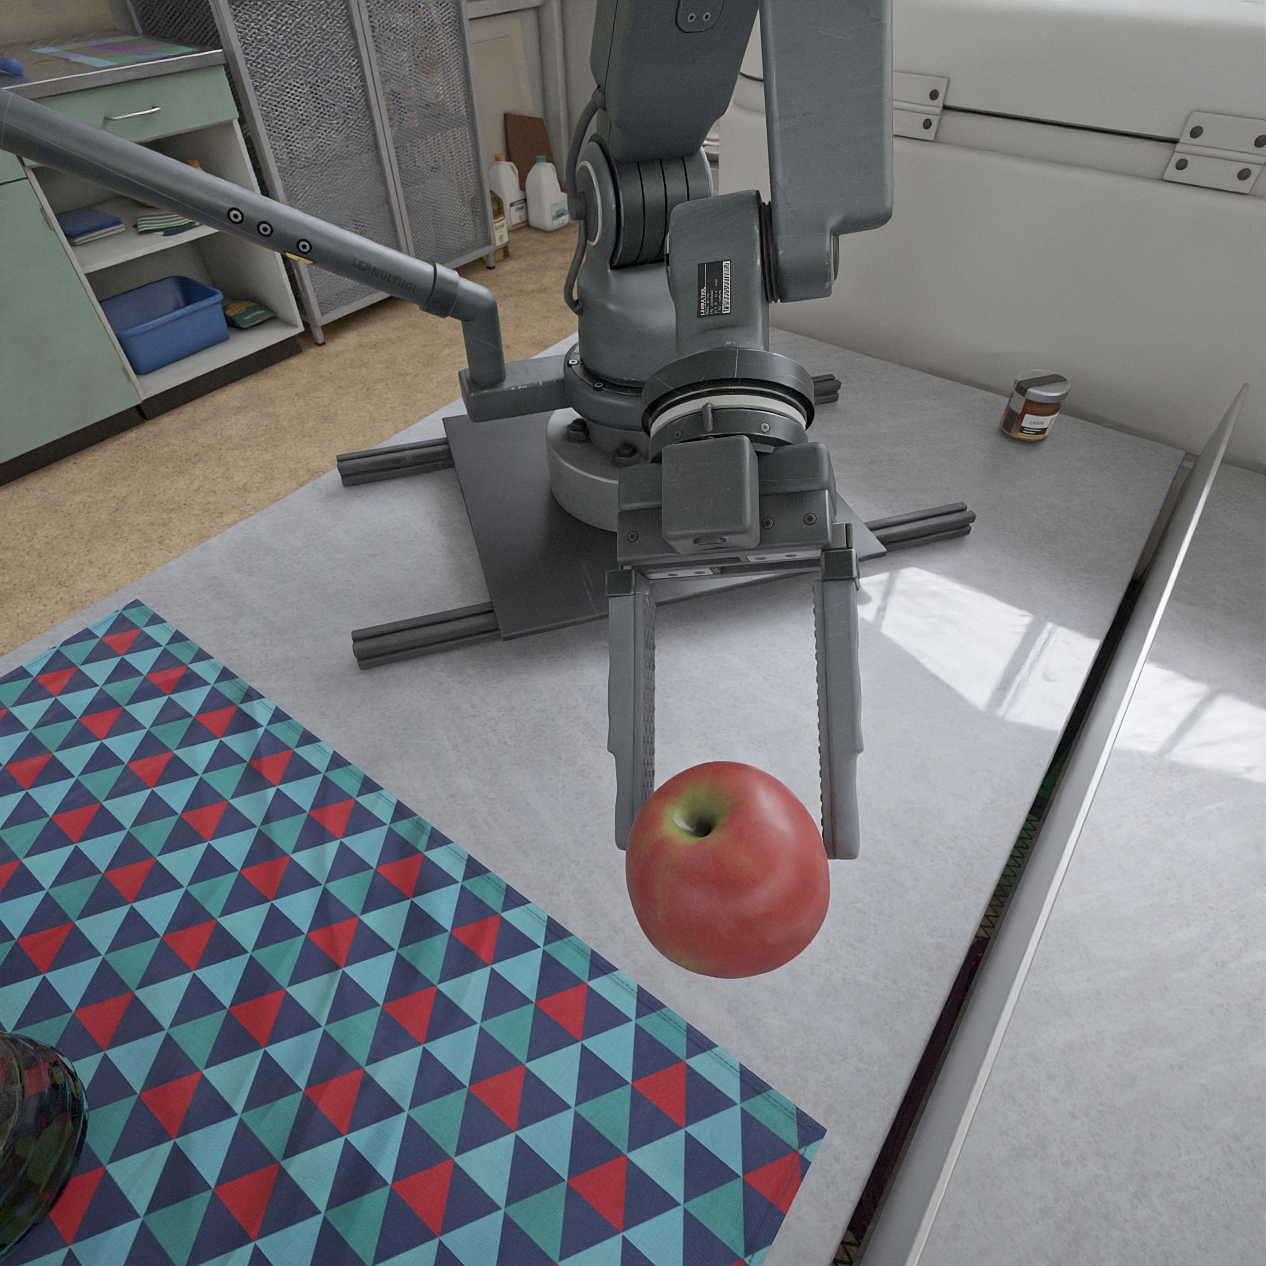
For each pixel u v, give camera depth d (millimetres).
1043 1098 337
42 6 2153
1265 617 545
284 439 2347
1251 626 539
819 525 272
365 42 2418
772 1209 309
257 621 542
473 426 670
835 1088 340
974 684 502
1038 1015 361
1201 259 631
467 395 536
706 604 554
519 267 3283
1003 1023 293
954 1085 308
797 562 304
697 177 442
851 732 266
